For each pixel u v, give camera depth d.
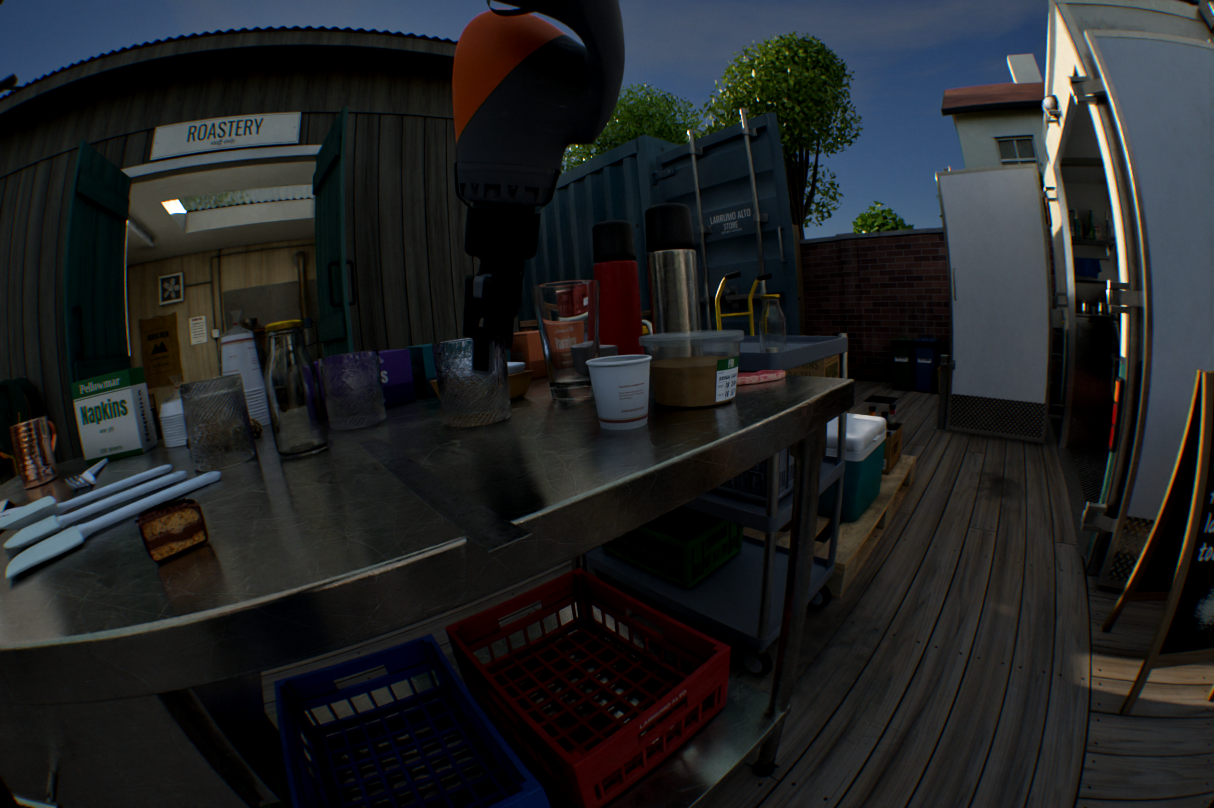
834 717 0.802
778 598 1.132
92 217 0.834
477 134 0.342
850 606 1.217
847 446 1.468
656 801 0.495
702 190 3.080
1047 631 0.765
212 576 0.152
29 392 0.766
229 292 3.632
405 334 2.316
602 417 0.411
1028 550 1.176
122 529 0.178
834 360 2.170
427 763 0.543
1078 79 0.617
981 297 2.337
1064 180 1.907
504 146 0.346
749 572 1.289
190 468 0.337
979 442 2.399
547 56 0.308
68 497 0.210
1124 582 0.689
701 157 3.031
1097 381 1.752
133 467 0.333
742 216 2.844
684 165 3.163
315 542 0.202
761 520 0.907
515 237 0.401
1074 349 1.829
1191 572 0.295
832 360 2.134
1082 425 1.871
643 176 3.466
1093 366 1.767
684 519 1.598
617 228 0.711
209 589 0.141
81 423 0.322
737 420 0.401
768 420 0.397
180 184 1.810
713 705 0.660
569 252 4.463
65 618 0.072
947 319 4.032
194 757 0.102
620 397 0.396
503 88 0.315
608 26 0.270
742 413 0.426
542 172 0.375
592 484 0.277
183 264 3.193
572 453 0.346
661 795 0.506
